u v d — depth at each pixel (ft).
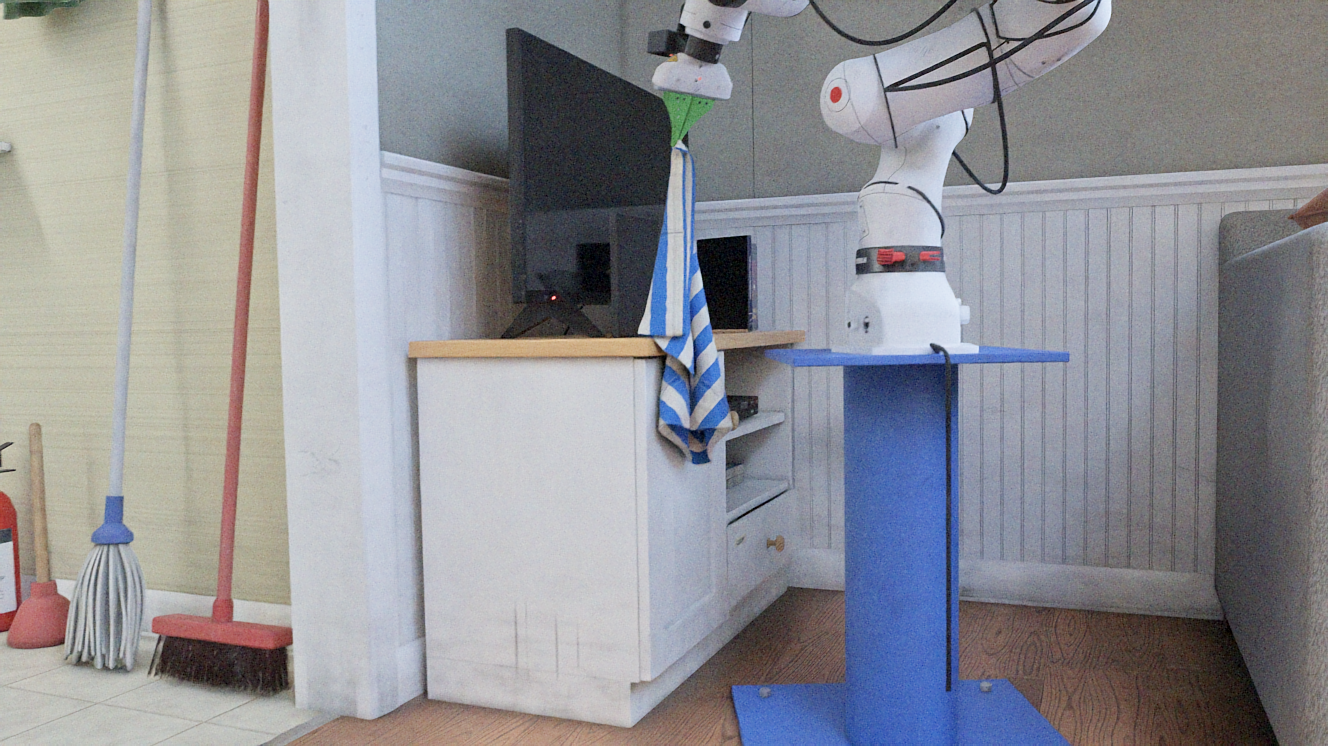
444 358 5.394
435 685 5.537
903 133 4.518
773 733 4.906
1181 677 5.655
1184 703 5.276
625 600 5.081
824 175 7.545
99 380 6.870
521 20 6.676
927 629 4.558
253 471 6.410
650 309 4.987
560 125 5.670
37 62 6.923
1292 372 3.996
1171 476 6.777
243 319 5.900
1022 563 7.159
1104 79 6.807
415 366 5.626
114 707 5.488
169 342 6.612
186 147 6.464
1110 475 6.918
